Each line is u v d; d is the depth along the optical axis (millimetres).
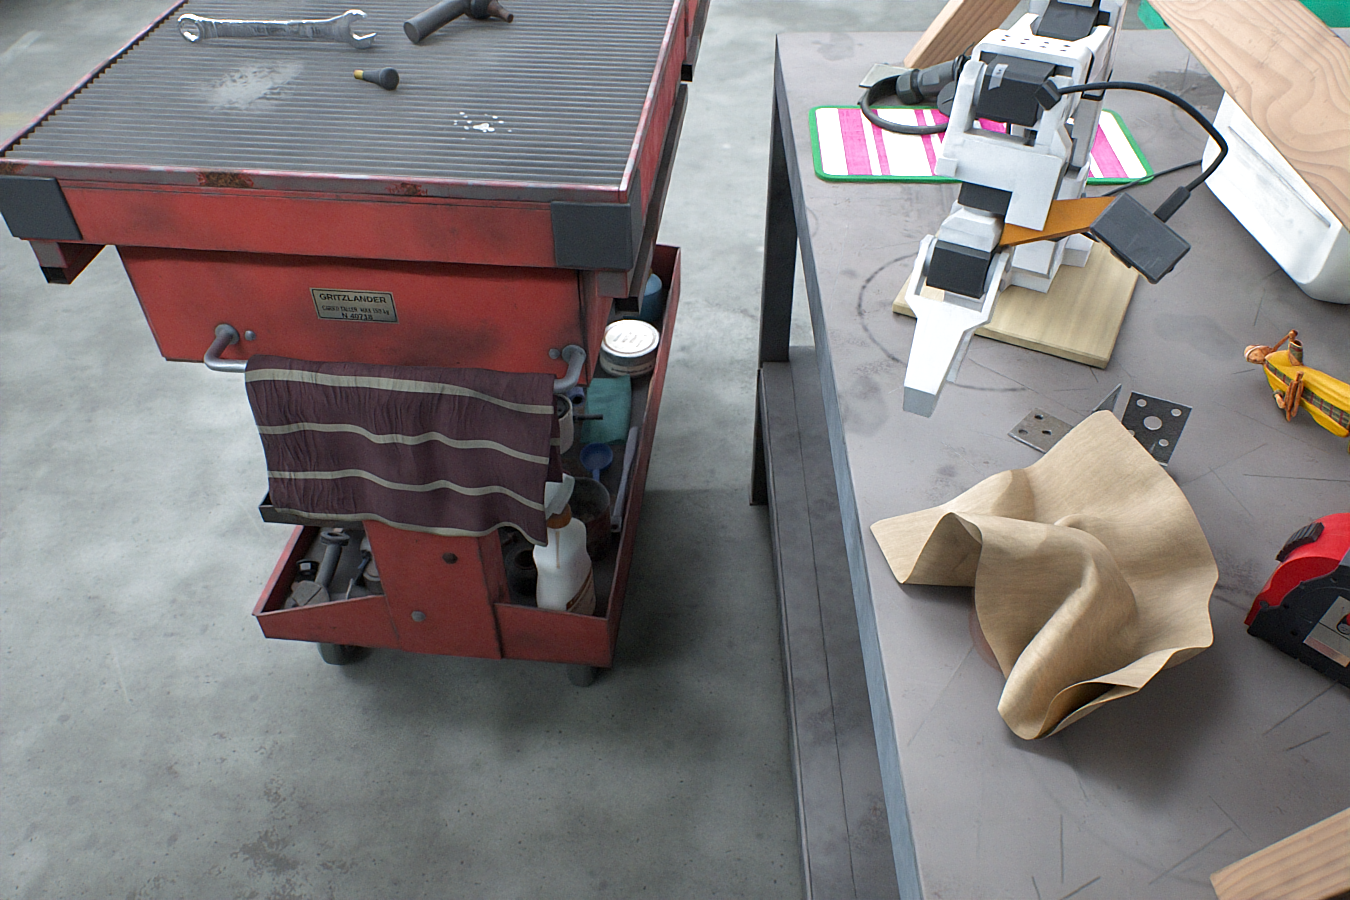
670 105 1038
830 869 958
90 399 1912
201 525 1680
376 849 1281
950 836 507
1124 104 1082
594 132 860
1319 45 658
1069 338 777
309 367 927
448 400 930
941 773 531
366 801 1327
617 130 866
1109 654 577
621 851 1276
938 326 542
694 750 1375
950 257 535
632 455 1547
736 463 1770
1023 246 773
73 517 1696
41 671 1478
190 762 1370
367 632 1312
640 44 991
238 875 1259
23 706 1436
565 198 795
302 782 1348
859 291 842
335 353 981
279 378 932
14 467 1783
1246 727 549
